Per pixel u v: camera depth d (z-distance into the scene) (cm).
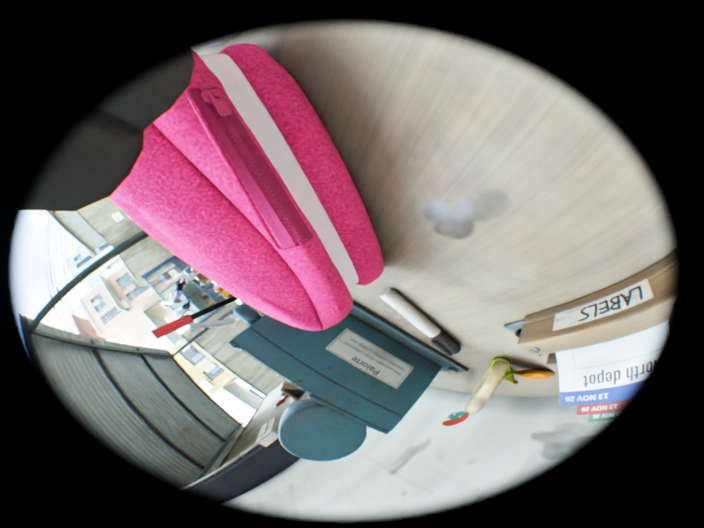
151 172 6.4
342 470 34.9
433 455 25.6
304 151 10.0
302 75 8.1
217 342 490.2
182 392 213.8
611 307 6.7
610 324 6.2
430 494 14.1
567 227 7.9
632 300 5.4
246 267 11.1
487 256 12.6
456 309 18.7
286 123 8.8
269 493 31.5
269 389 450.6
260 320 29.4
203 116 5.4
